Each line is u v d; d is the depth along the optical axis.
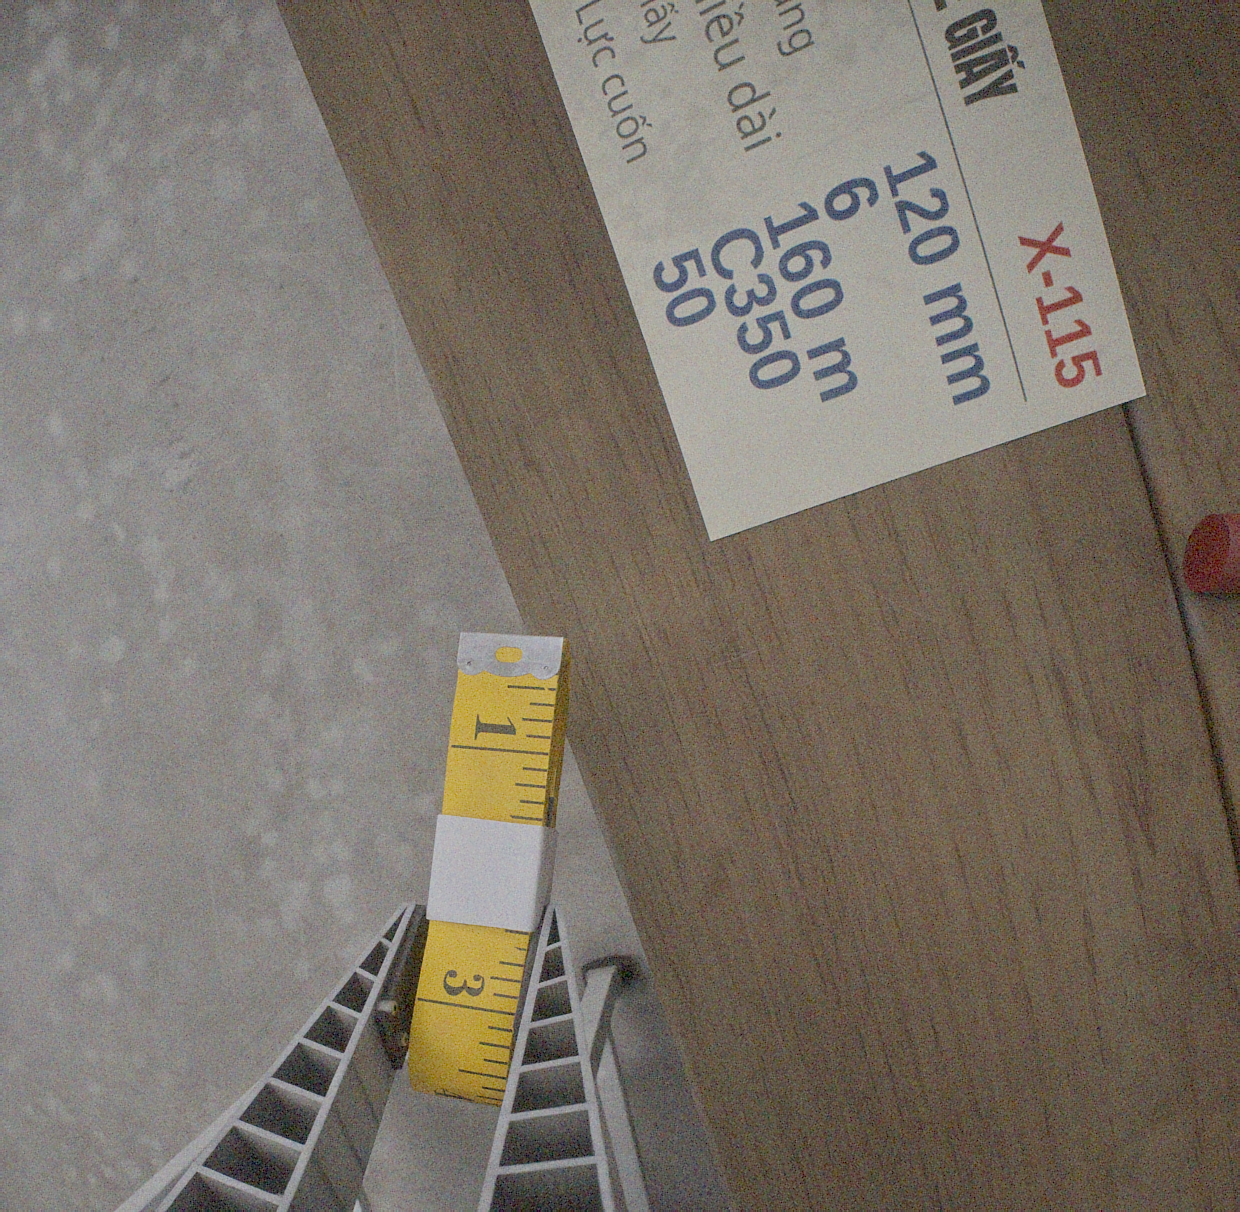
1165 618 0.165
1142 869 0.179
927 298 0.163
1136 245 0.149
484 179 0.182
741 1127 0.224
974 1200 0.210
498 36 0.172
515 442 0.197
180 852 1.258
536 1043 0.137
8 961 1.428
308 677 1.128
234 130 0.965
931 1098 0.207
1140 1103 0.191
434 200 0.186
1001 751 0.182
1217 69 0.137
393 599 1.067
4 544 1.219
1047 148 0.149
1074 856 0.183
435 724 1.094
